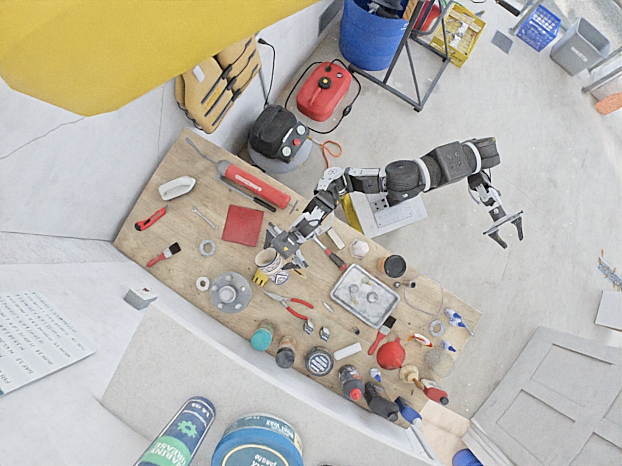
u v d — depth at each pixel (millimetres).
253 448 373
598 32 1743
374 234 1608
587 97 2134
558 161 2106
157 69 304
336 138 2108
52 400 374
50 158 724
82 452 331
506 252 2076
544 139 2113
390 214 1603
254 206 1225
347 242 1219
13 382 332
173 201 1226
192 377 440
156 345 442
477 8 2164
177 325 443
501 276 2069
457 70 2134
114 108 354
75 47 215
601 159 2109
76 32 201
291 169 1951
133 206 1293
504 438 1615
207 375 440
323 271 1215
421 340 1150
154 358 441
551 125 2119
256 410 438
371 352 1190
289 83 2126
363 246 1091
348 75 1975
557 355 1710
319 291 1211
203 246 1218
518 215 976
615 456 932
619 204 2093
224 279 1164
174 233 1221
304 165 2100
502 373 2039
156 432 436
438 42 2021
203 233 1221
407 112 2117
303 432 437
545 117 2122
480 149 878
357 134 2110
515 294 2064
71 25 193
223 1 249
